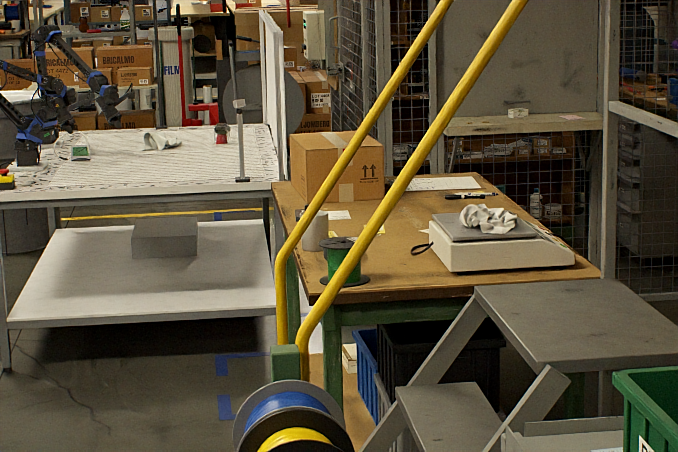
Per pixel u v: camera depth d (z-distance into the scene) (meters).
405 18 6.806
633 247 6.605
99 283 5.697
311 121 9.980
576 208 7.471
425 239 3.628
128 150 6.039
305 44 6.875
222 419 4.657
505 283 3.160
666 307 5.889
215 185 5.145
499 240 3.228
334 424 2.086
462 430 2.669
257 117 9.401
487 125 5.163
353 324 3.196
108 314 5.228
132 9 11.705
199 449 4.388
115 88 5.870
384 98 2.794
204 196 5.160
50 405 4.849
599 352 2.424
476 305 2.924
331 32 6.582
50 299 5.460
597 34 5.382
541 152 7.079
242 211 8.243
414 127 7.238
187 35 11.891
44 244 7.375
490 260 3.221
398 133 7.235
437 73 5.338
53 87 5.667
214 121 10.002
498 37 2.217
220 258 6.088
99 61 9.220
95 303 5.380
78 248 6.369
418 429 2.681
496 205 4.058
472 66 2.228
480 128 5.162
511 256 3.226
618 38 2.824
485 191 4.284
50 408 4.817
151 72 9.176
